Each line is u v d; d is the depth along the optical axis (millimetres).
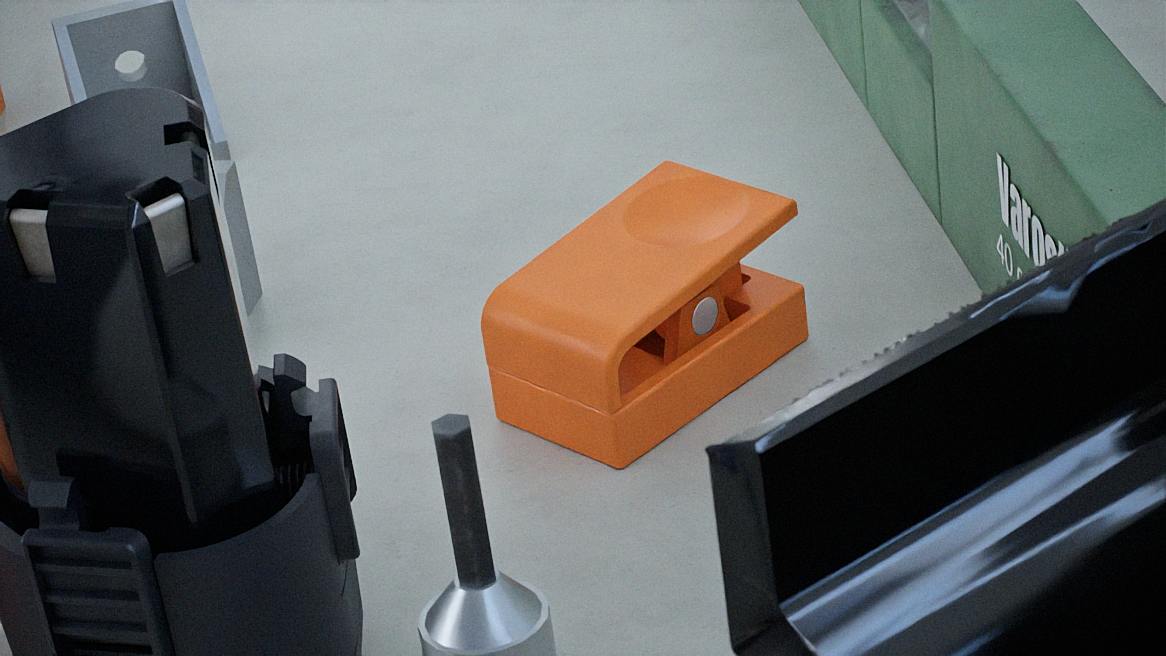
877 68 535
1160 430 303
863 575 285
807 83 567
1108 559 292
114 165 370
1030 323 290
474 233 528
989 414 291
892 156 535
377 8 629
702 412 462
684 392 457
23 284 368
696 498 441
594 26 605
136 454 377
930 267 496
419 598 427
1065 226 422
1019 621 286
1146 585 295
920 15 518
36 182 368
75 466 383
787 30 591
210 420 376
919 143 511
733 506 274
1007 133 446
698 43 591
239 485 383
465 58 599
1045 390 296
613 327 443
